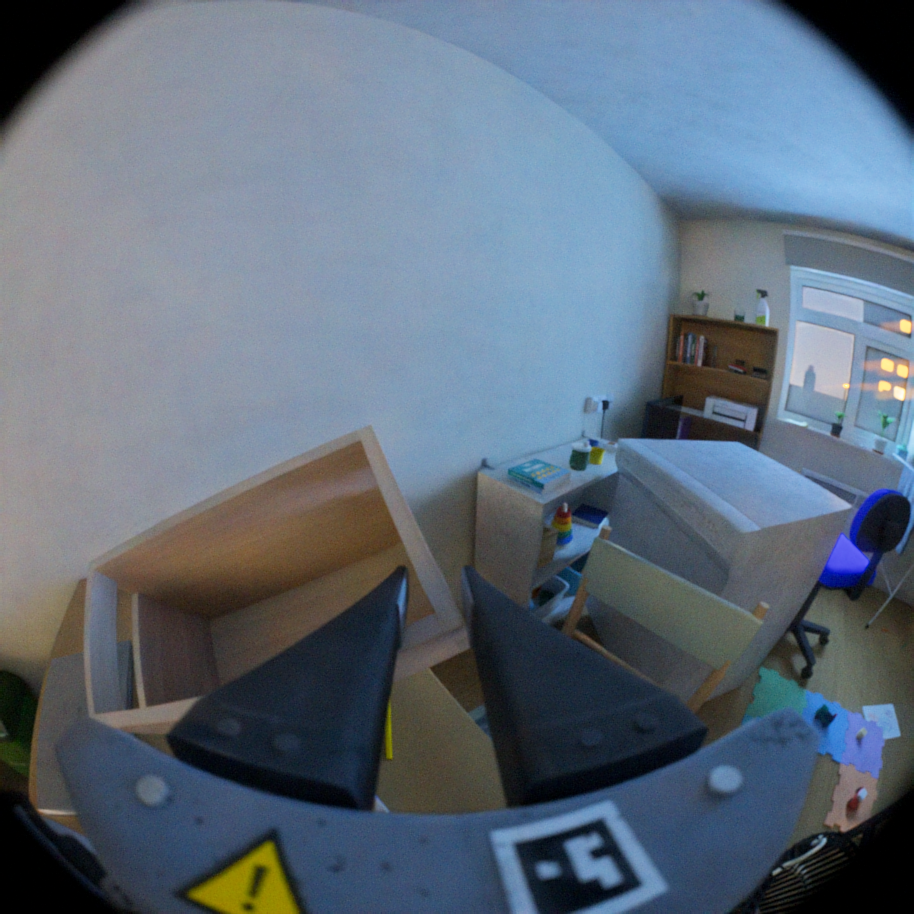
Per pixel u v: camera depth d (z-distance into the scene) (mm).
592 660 65
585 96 710
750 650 677
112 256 335
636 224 1352
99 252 309
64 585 393
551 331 1168
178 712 88
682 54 295
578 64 526
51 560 365
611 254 1275
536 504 914
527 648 74
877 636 577
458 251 833
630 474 965
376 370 814
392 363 835
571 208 1036
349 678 60
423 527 1077
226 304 543
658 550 822
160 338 475
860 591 528
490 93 655
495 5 294
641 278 1507
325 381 742
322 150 514
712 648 390
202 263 477
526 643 77
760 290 1308
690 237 1705
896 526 411
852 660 582
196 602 216
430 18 359
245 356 608
